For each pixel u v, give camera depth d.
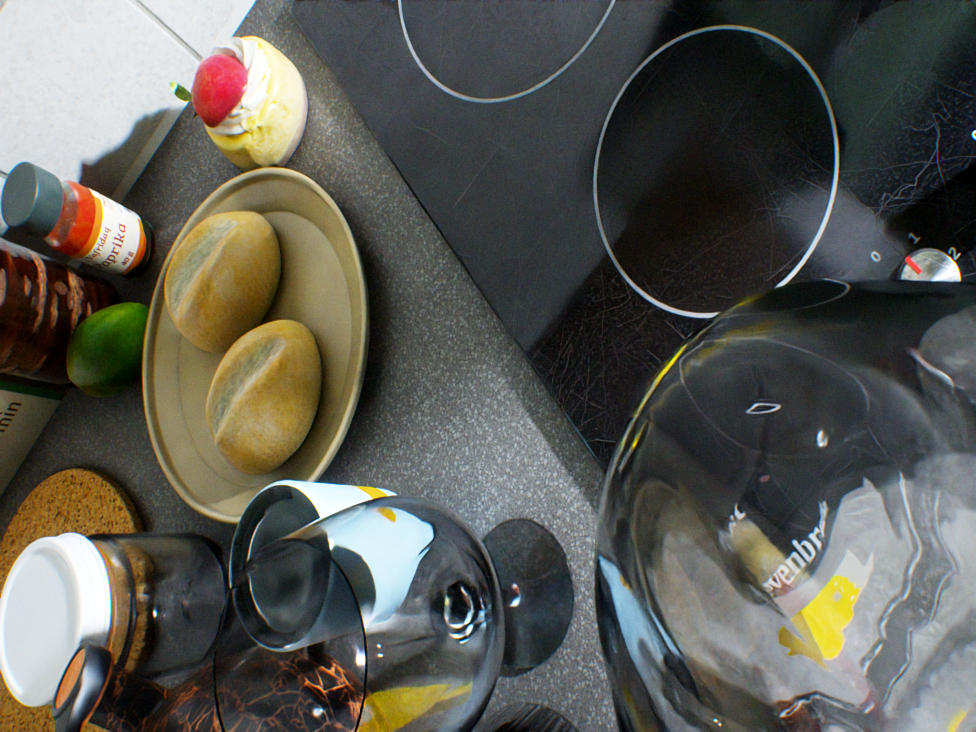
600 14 0.427
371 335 0.462
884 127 0.356
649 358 0.384
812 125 0.370
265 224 0.479
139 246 0.534
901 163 0.351
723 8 0.398
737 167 0.382
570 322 0.405
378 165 0.480
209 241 0.462
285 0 0.536
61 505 0.534
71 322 0.506
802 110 0.373
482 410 0.424
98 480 0.523
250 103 0.469
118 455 0.533
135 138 0.554
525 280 0.419
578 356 0.400
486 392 0.425
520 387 0.417
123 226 0.520
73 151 0.525
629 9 0.420
